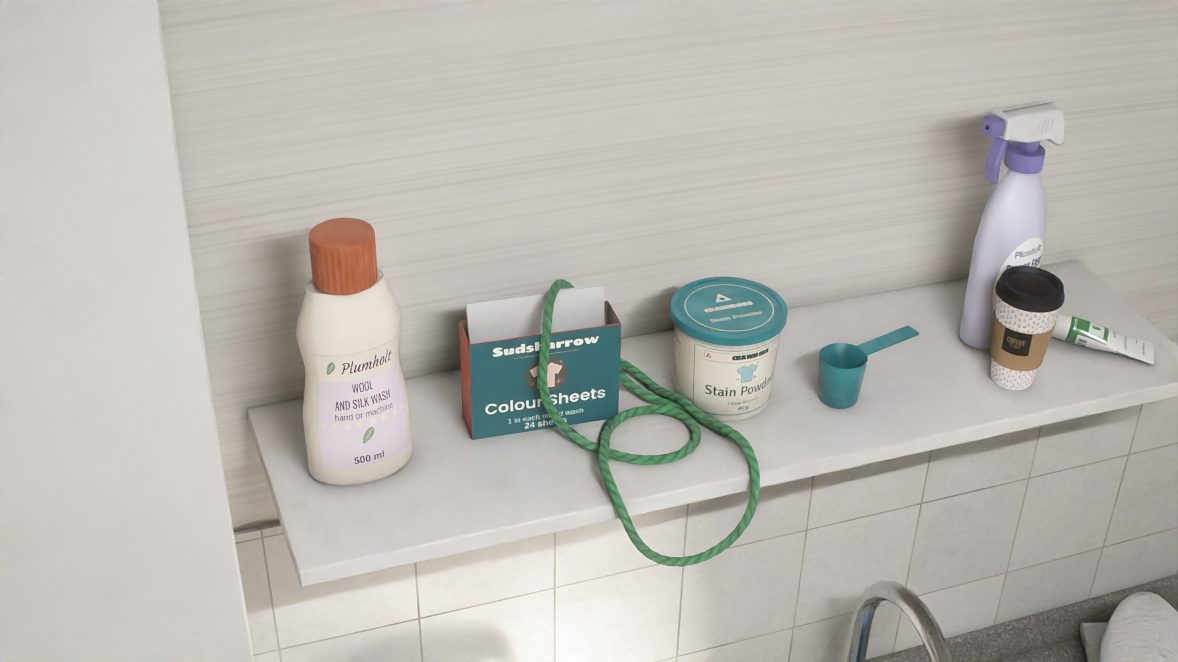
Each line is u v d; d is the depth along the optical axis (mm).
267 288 1356
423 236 1381
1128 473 1922
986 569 1931
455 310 1440
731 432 1378
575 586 1695
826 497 1751
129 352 994
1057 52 1503
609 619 1744
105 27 863
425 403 1429
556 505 1316
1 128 875
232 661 1180
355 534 1281
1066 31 1491
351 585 1582
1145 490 1955
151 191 934
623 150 1401
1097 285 1631
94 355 986
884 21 1414
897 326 1553
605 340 1362
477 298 1440
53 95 875
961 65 1473
